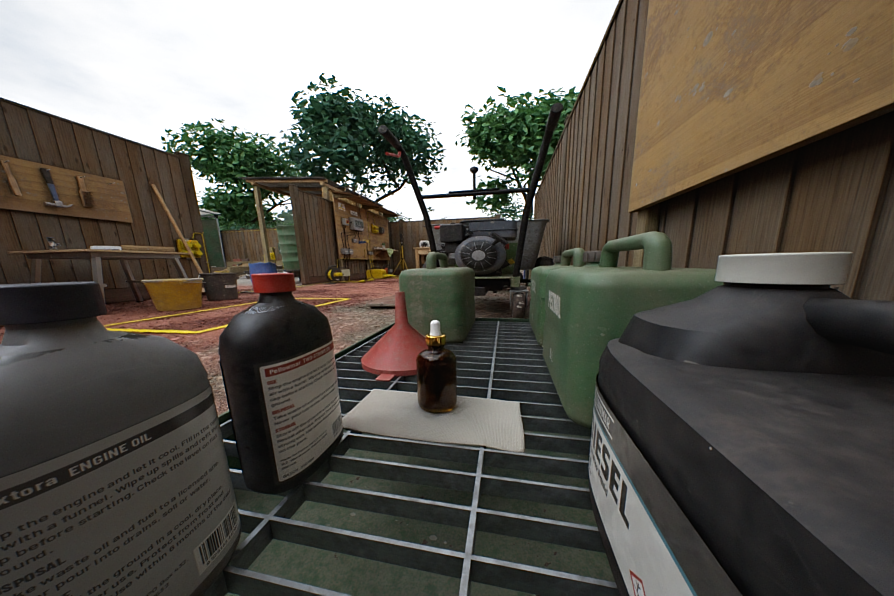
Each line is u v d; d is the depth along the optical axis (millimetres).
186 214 2927
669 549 102
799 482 68
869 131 299
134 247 1998
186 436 145
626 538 137
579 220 1492
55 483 103
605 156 1120
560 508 315
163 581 136
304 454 233
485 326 823
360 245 5769
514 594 234
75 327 118
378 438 298
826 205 340
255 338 199
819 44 302
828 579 55
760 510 70
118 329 1309
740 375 128
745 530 71
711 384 120
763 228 422
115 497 118
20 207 1908
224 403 585
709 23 469
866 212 300
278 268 7562
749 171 452
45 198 2011
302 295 2767
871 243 300
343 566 258
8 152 1878
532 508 316
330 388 265
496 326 818
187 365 149
